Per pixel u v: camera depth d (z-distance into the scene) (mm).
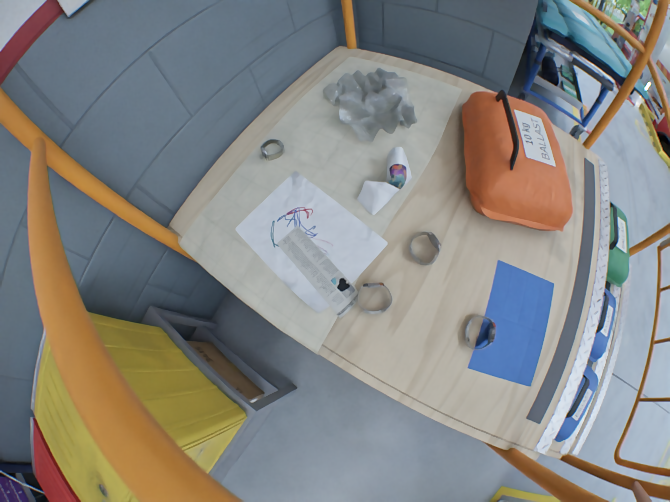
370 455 780
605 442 514
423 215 552
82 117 296
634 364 621
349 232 559
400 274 514
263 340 998
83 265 429
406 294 498
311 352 959
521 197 428
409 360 452
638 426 439
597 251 451
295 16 612
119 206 419
